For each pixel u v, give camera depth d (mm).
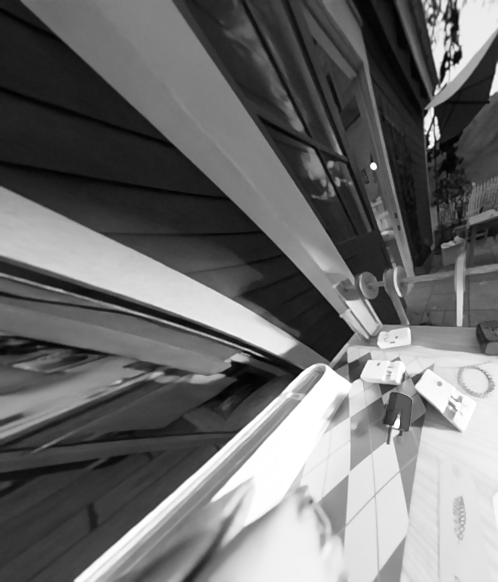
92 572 183
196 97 305
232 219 642
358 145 3313
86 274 468
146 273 509
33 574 1063
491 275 2040
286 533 63
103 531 1081
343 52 1287
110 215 498
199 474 209
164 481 1164
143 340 607
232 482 188
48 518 1265
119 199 510
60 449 733
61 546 1110
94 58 303
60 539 1140
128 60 285
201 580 58
